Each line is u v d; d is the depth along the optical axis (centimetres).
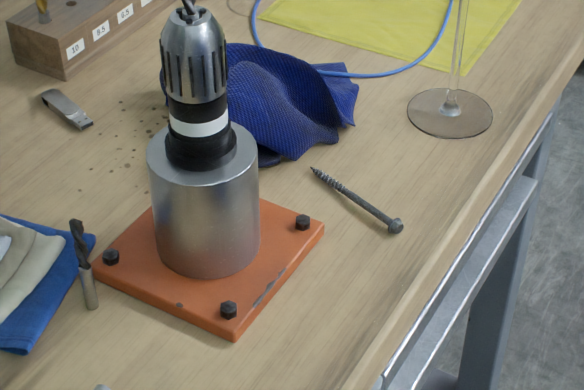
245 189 60.4
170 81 55.9
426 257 67.0
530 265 187.3
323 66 85.3
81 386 58.4
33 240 65.0
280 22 91.2
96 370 59.4
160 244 63.8
